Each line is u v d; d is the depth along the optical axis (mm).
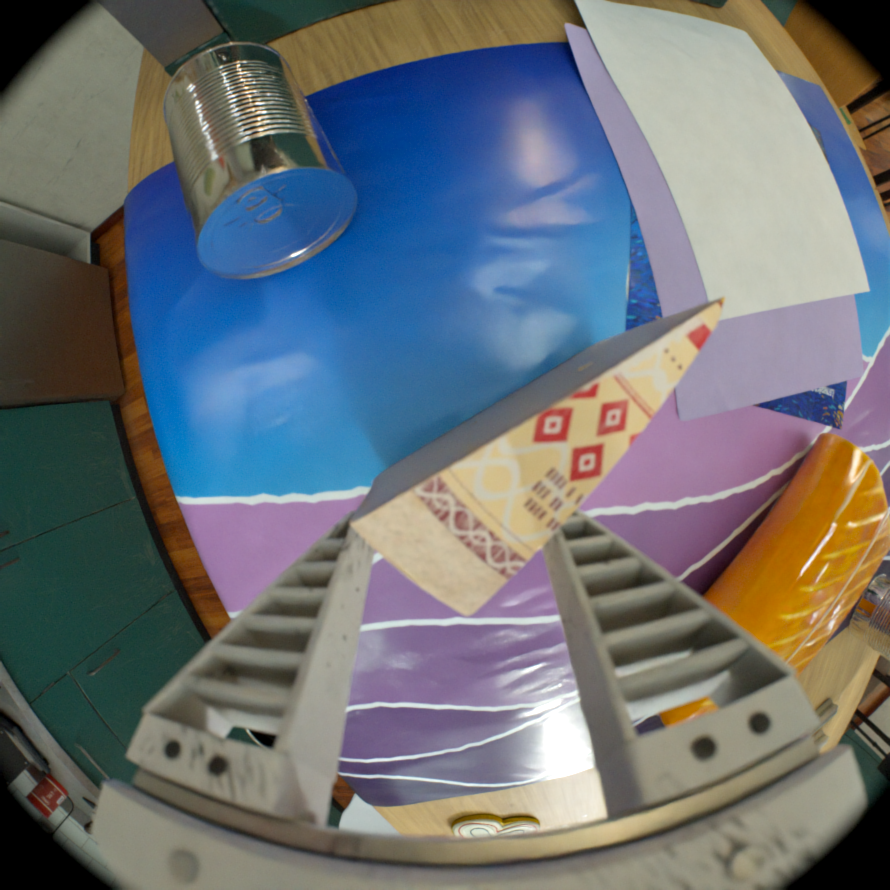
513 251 169
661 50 139
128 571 917
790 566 138
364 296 174
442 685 204
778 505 165
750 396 173
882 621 156
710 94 143
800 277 160
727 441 179
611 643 61
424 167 163
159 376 176
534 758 215
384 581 194
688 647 65
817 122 136
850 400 171
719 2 113
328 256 170
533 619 195
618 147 156
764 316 166
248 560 191
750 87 137
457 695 205
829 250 155
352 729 208
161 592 1033
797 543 140
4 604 421
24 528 562
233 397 181
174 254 167
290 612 88
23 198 547
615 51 142
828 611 129
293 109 105
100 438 945
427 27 146
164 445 184
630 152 156
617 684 52
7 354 551
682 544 188
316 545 102
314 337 177
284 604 86
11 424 576
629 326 172
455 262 170
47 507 664
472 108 156
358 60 152
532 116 156
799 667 137
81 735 459
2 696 328
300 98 113
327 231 158
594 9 132
